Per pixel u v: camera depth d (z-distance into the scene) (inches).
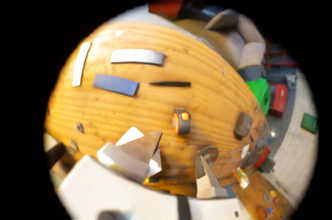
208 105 9.67
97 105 5.43
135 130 8.18
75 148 5.37
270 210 8.27
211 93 8.99
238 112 11.91
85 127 5.60
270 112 51.23
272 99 47.04
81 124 5.15
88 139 6.33
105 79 4.49
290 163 25.28
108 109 6.21
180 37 4.55
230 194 17.66
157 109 8.14
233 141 15.19
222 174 21.91
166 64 6.08
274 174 38.00
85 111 4.91
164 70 6.36
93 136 6.55
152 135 2.73
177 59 6.04
